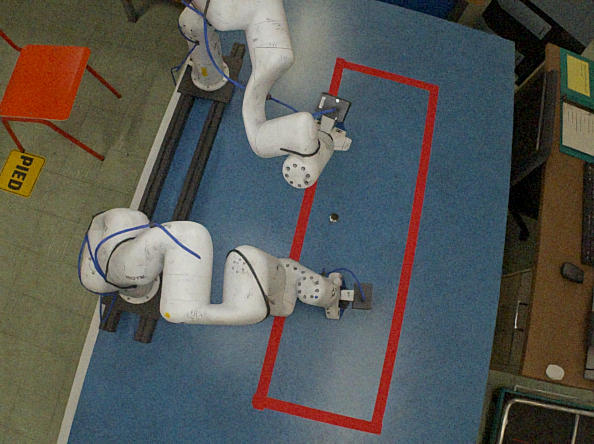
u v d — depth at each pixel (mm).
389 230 1271
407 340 1185
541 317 1382
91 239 857
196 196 1265
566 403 1879
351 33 1464
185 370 1128
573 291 1414
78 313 2001
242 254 730
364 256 1245
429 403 1139
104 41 2437
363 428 1112
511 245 2228
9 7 2489
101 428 1070
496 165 1355
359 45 1451
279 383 1134
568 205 1506
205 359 1140
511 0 2177
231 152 1311
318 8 1488
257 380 1133
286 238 1246
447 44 1480
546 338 1363
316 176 817
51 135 2249
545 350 1351
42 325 1971
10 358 1914
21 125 2257
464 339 1194
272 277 781
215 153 1307
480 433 1949
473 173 1341
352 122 1364
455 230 1284
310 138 774
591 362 1301
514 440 1820
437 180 1326
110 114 2303
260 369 1141
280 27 738
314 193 1289
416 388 1149
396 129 1367
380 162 1331
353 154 1332
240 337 1162
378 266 1239
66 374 1916
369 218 1278
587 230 1462
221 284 1199
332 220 1201
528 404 1815
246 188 1281
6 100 1796
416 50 1462
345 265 1234
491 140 1380
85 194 2168
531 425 1842
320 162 830
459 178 1333
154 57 2420
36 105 1795
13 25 2449
